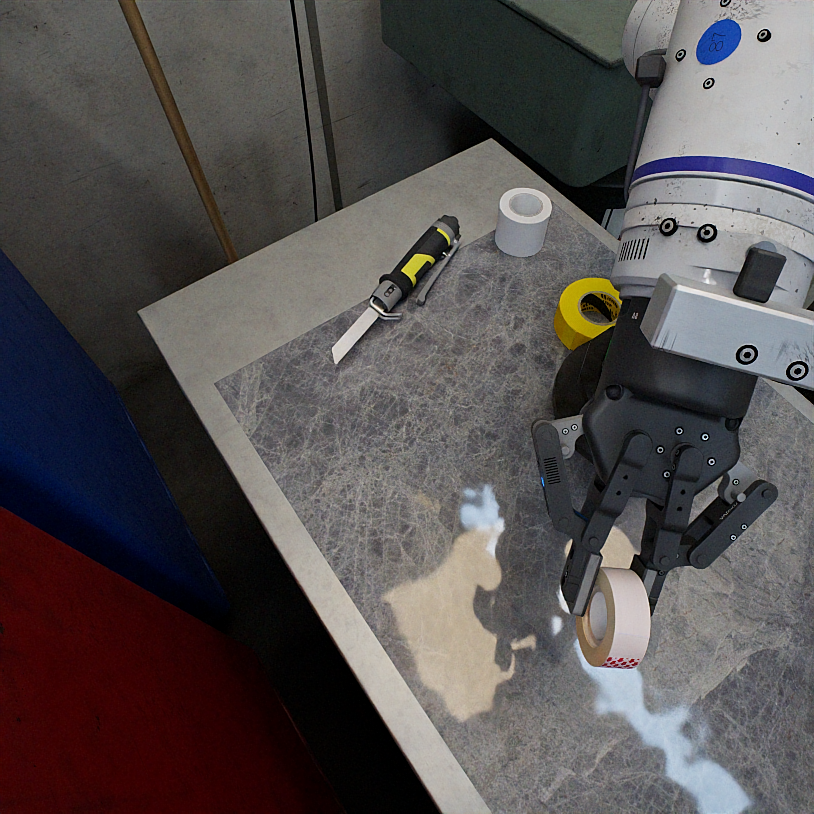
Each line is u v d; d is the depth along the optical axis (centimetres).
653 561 31.1
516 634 46.7
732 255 25.3
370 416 56.7
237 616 132.1
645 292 28.6
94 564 57.5
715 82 25.7
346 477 53.6
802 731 42.6
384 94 142.5
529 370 59.0
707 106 25.9
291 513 52.1
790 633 46.1
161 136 117.5
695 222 26.2
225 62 114.1
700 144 26.0
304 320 62.7
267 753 77.1
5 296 87.2
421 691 44.7
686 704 43.8
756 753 42.0
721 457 30.2
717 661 45.3
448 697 44.5
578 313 58.7
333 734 120.1
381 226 69.4
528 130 95.8
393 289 61.7
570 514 31.3
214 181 132.4
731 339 21.2
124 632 54.3
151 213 128.8
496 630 46.8
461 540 50.5
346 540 50.7
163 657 60.8
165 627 67.9
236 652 98.2
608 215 136.4
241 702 80.7
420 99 150.2
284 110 129.7
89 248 125.8
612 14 81.4
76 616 46.2
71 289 130.4
